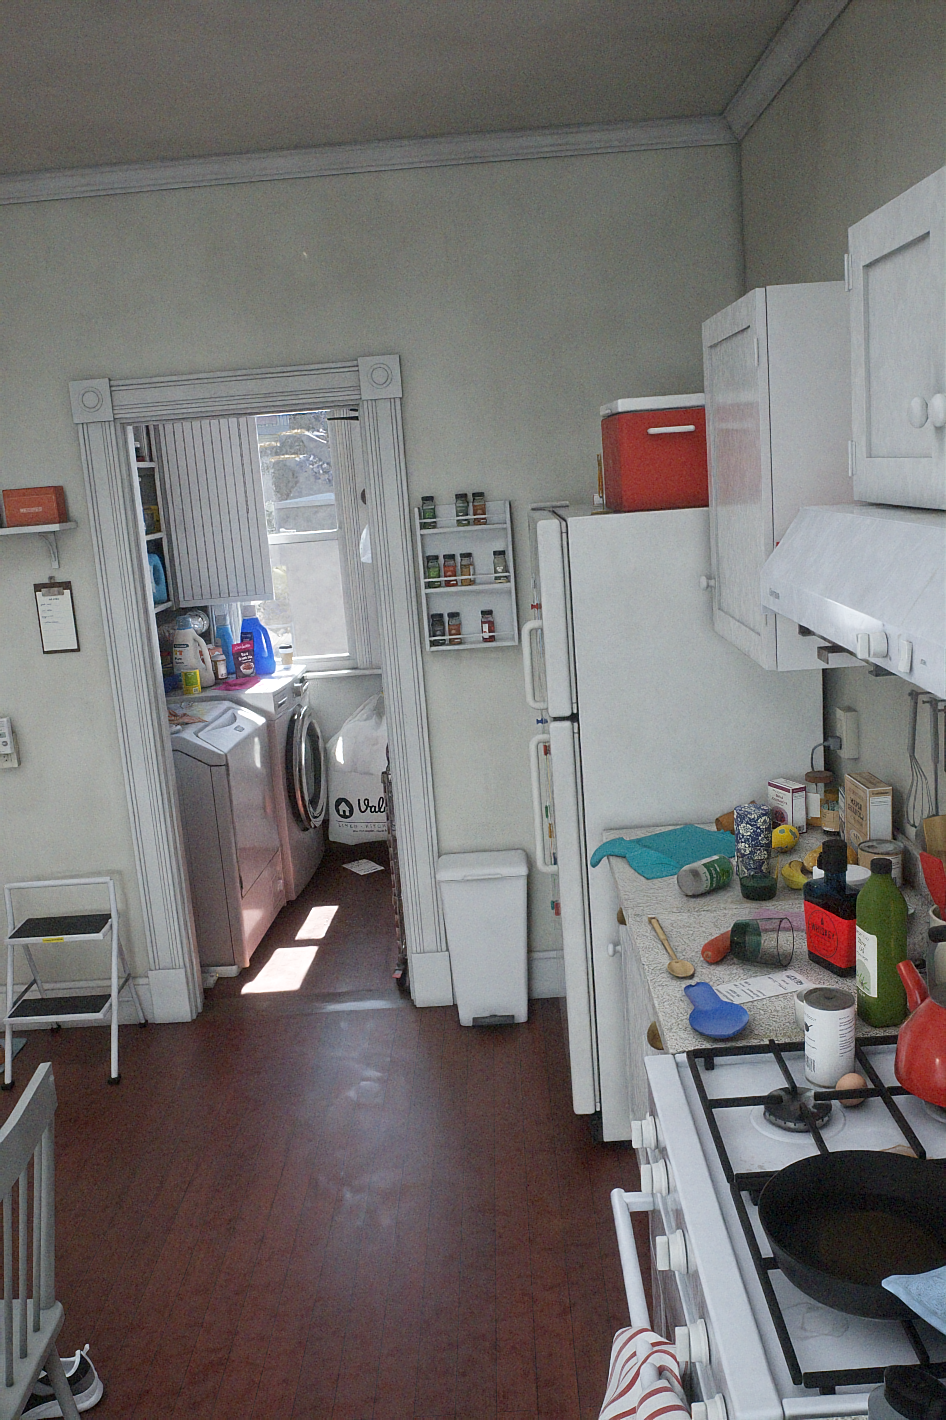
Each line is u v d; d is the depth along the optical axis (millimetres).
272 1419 2443
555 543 2989
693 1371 1494
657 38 2957
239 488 5725
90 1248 3050
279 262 3832
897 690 2630
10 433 3943
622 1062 3262
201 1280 2897
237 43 2775
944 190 1328
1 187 3759
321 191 3788
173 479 5693
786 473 2345
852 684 2971
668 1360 1507
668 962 2278
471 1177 3246
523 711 4113
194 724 4717
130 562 4007
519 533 3995
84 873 4240
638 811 3123
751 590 2560
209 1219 3141
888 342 1579
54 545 4002
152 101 3146
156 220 3809
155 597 5666
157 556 5685
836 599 1385
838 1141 1673
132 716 4112
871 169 2535
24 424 3937
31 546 4016
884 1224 1411
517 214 3798
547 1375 2511
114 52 2764
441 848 4212
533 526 3215
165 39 2710
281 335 3876
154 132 3426
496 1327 2666
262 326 3871
